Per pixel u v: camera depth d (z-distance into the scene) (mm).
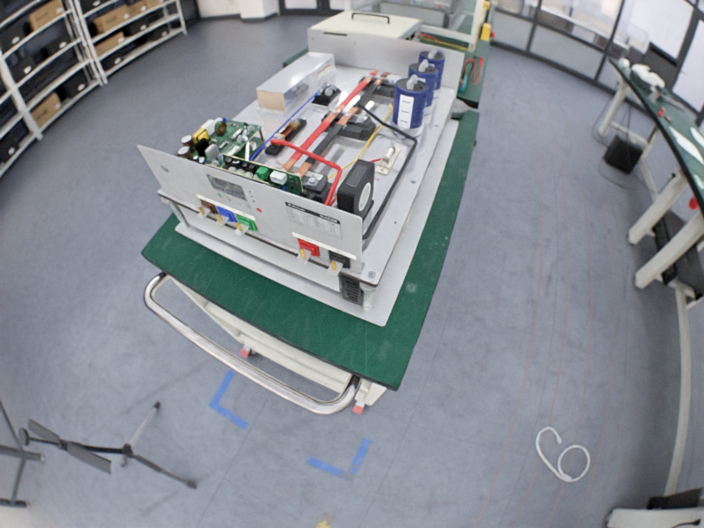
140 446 884
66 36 2343
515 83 2794
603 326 1200
